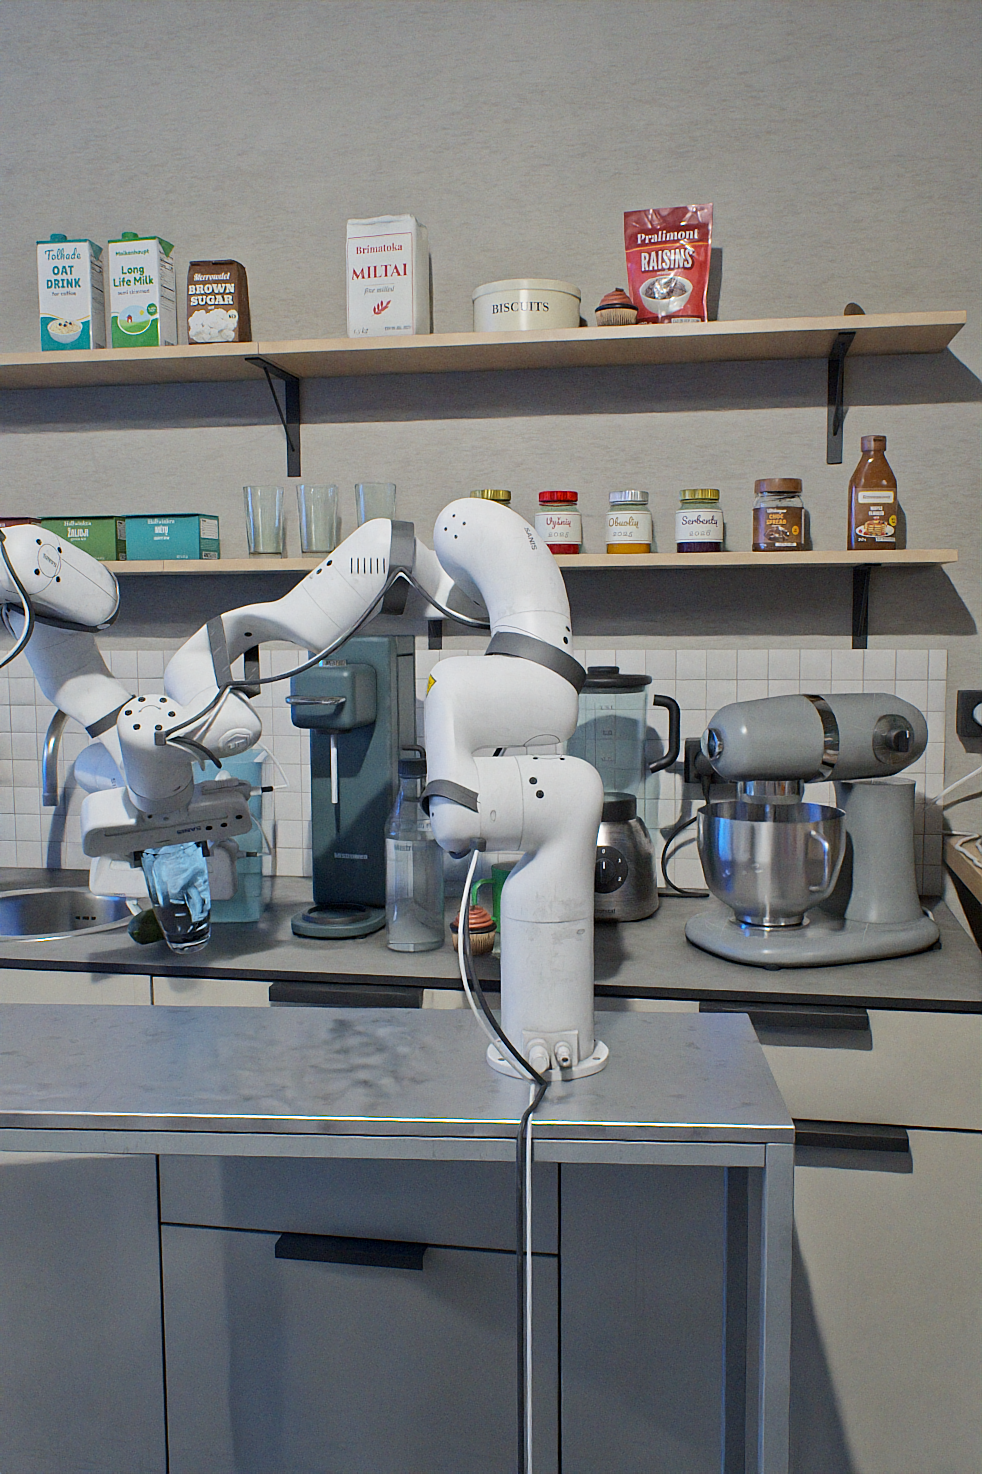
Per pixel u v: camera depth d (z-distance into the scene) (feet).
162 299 6.953
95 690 5.363
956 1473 5.299
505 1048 4.326
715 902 6.814
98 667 5.378
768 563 6.291
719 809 6.116
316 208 7.170
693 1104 3.984
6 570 4.685
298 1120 3.909
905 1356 5.289
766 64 6.687
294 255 7.217
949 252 6.621
